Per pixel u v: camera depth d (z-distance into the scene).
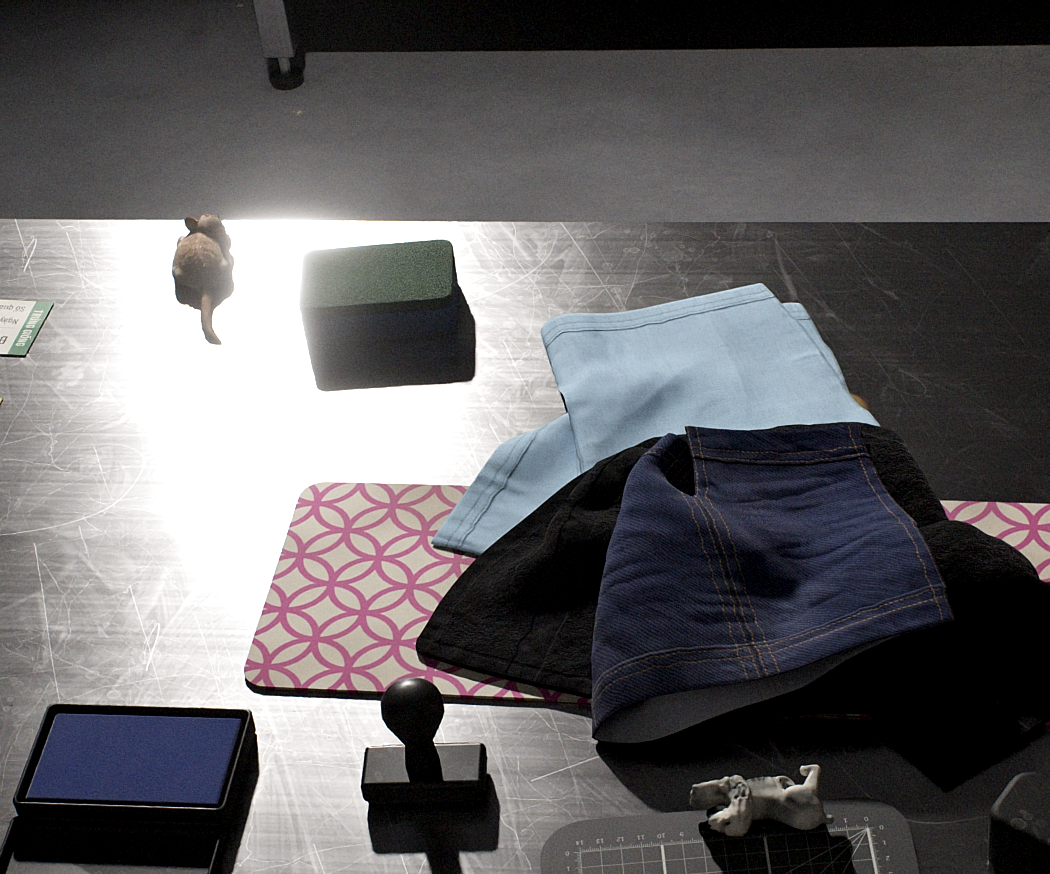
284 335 1.632
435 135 3.277
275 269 1.686
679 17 3.436
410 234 1.702
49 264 1.712
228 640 1.428
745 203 3.108
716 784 1.287
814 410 1.520
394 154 3.252
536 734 1.355
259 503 1.513
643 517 1.386
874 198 3.092
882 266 1.632
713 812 1.282
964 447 1.496
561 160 3.210
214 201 3.208
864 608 1.347
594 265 1.659
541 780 1.331
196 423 1.574
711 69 3.335
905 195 3.091
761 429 1.470
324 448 1.545
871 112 3.229
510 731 1.358
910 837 1.279
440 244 1.638
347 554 1.469
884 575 1.360
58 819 1.329
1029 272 1.614
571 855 1.288
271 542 1.486
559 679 1.374
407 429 1.552
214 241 1.682
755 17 3.419
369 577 1.453
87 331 1.653
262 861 1.306
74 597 1.466
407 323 1.608
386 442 1.544
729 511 1.404
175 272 1.672
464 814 1.318
